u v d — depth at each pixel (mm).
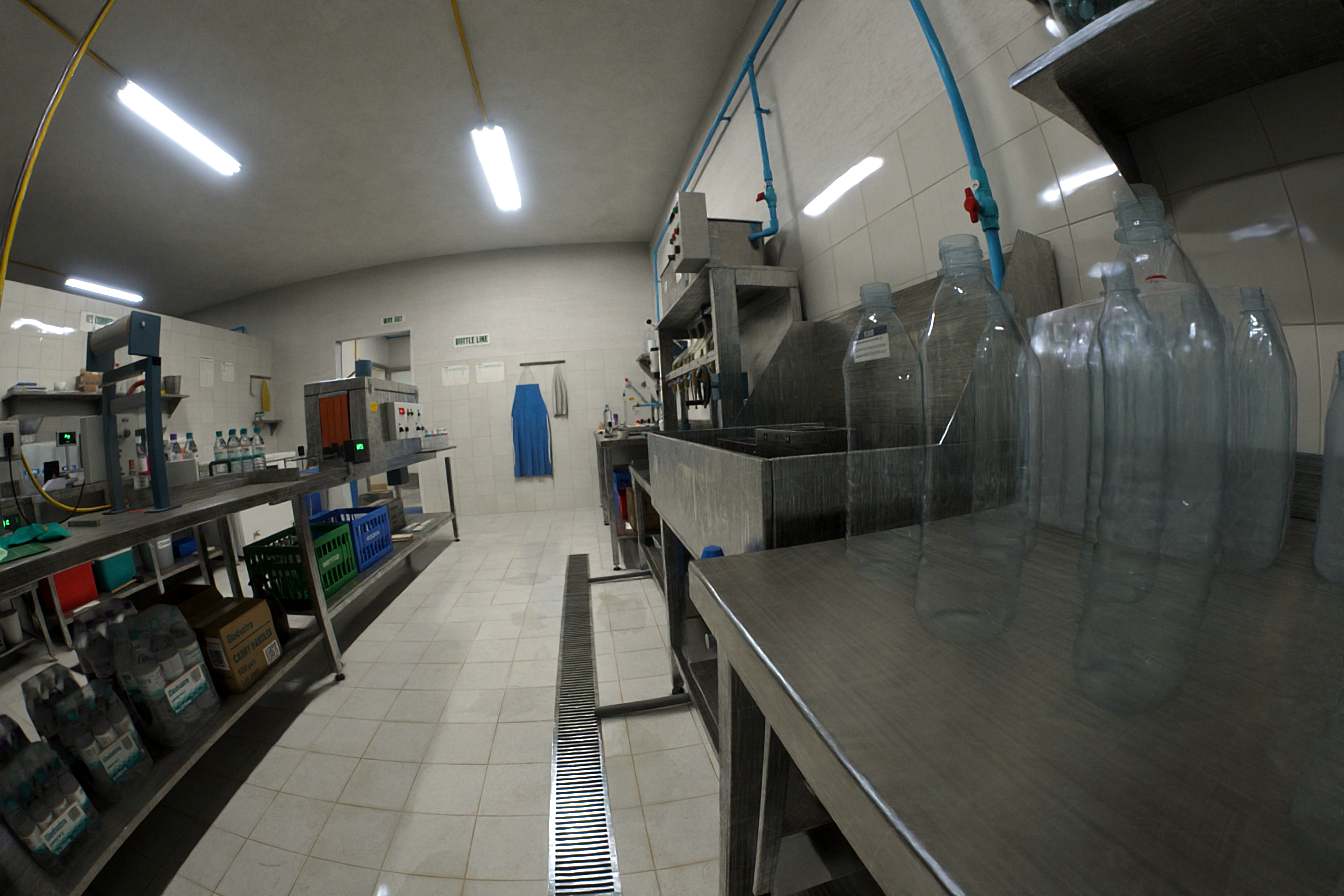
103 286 1923
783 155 1497
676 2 1381
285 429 4083
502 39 1498
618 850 760
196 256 2490
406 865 632
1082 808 79
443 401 4428
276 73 1151
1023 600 239
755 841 401
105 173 928
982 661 187
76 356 1254
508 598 2315
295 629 1324
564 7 1354
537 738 1175
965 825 95
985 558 326
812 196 1359
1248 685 73
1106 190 413
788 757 554
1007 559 314
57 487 919
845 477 504
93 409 1470
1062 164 479
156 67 611
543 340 4566
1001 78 523
